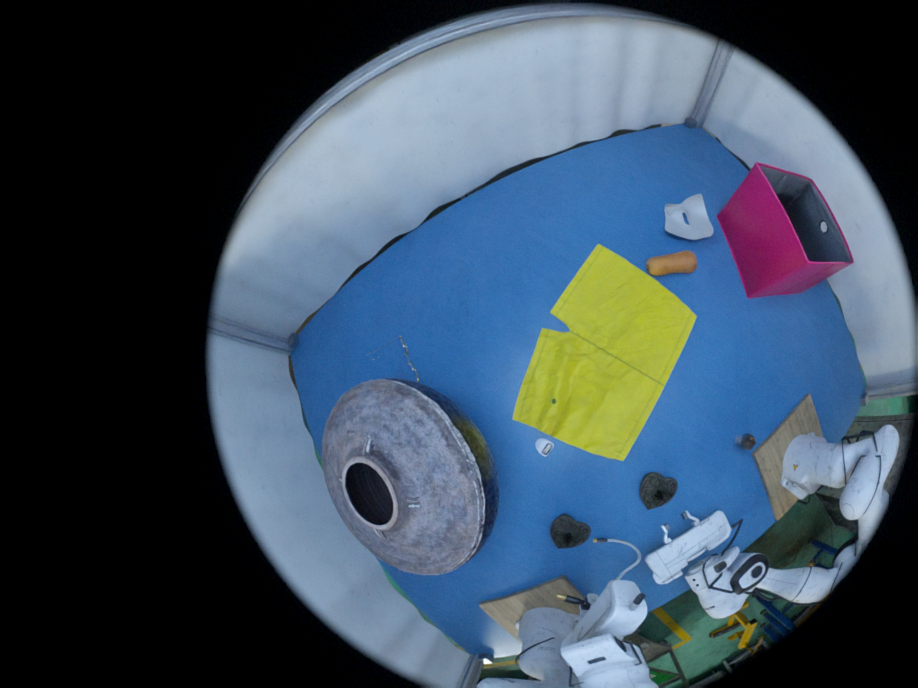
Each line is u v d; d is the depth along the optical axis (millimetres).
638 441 659
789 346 684
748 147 703
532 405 671
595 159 768
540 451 645
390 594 553
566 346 677
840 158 337
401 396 386
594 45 370
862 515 245
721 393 670
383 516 471
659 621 1229
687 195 748
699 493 637
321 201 424
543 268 716
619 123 757
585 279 709
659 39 349
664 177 758
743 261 676
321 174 361
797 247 444
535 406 670
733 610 359
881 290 451
